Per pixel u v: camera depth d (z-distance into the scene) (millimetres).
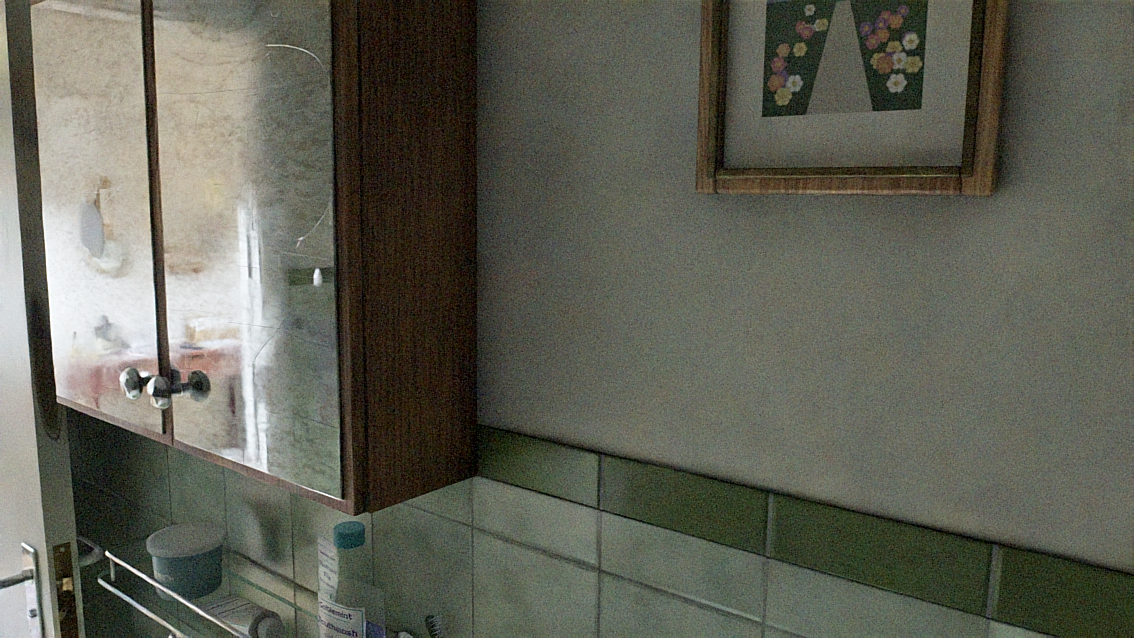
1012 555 507
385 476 694
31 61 1030
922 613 545
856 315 558
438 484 745
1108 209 463
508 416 764
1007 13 471
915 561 544
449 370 742
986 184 482
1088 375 477
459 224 734
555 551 738
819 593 588
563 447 720
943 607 536
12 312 1084
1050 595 496
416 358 709
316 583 974
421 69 681
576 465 713
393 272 679
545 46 693
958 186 492
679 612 663
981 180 483
